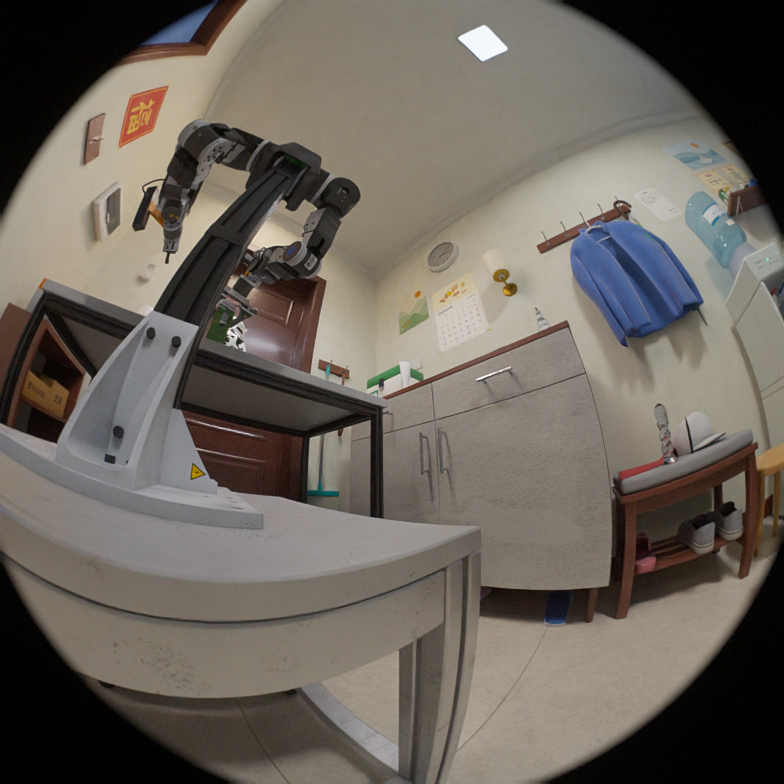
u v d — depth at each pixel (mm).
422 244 1965
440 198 1577
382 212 1725
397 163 1297
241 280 551
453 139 1070
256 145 305
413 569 86
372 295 2282
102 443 90
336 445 1513
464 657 84
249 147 299
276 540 94
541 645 280
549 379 593
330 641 52
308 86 634
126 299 732
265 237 1544
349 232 1908
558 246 989
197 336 207
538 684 151
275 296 1682
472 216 1571
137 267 782
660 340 543
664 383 516
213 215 1220
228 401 796
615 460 630
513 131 901
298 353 1599
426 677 74
